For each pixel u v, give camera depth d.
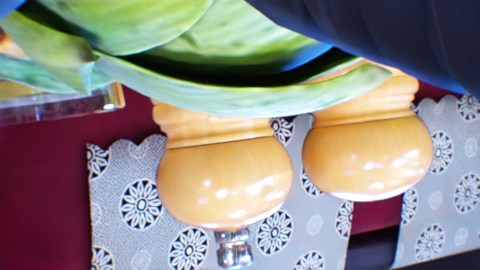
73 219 1.206
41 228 1.184
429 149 0.471
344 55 0.198
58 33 0.167
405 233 1.523
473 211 1.599
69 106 1.192
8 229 1.163
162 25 0.162
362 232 1.537
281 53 0.173
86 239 1.219
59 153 1.187
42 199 1.181
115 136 1.230
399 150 0.459
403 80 0.467
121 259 1.243
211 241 1.325
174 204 0.434
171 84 0.172
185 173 0.428
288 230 1.384
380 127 0.461
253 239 1.353
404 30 0.059
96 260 1.221
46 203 1.184
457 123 1.549
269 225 1.372
